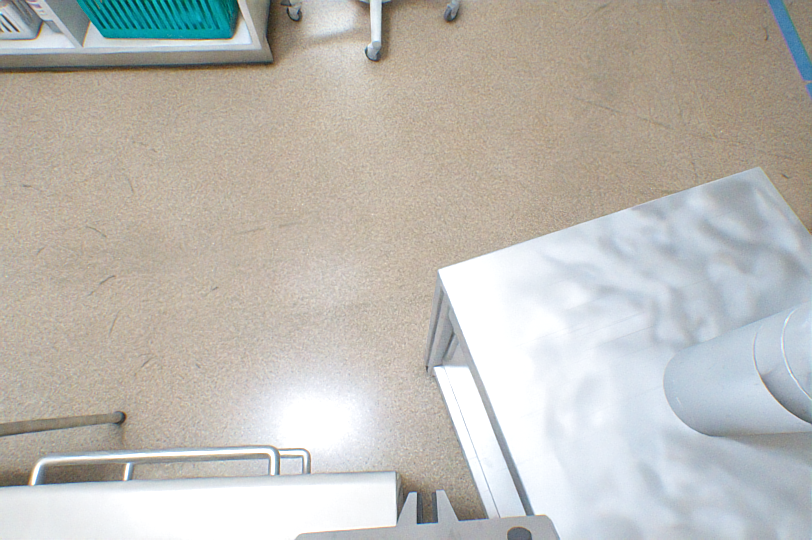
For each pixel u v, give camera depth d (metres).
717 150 1.275
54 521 0.279
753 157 1.267
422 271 1.136
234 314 1.093
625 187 1.228
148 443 0.986
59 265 1.135
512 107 1.323
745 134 1.295
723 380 0.400
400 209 1.198
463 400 0.877
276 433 0.996
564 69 1.378
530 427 0.479
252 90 1.341
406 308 1.101
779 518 0.450
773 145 1.282
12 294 1.107
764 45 1.419
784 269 0.546
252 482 0.288
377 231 1.175
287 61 1.382
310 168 1.243
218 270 1.133
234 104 1.321
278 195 1.212
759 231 0.564
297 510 0.282
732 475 0.463
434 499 0.185
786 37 1.431
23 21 1.208
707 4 1.483
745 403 0.384
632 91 1.349
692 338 0.515
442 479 0.965
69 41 1.249
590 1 1.485
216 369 1.045
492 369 0.501
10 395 1.021
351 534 0.124
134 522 0.279
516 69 1.376
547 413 0.484
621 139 1.286
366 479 0.289
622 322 0.521
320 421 1.006
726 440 0.476
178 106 1.318
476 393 0.882
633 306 0.528
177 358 1.053
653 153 1.269
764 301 0.531
